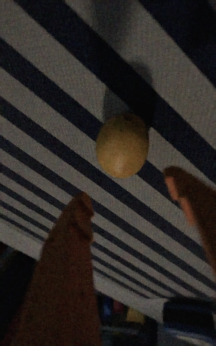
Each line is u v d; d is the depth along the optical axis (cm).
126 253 20.0
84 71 8.5
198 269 18.2
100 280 29.7
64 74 8.8
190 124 8.8
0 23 8.1
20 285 109.6
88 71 8.4
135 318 230.8
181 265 18.5
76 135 11.1
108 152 7.9
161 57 7.3
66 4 7.0
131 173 8.8
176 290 23.4
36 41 8.2
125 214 15.2
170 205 13.0
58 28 7.6
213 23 6.3
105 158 8.2
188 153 9.9
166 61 7.4
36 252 28.9
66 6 7.1
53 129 11.3
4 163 15.0
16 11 7.6
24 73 9.4
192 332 21.8
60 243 5.4
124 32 7.1
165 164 10.8
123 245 19.0
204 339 21.2
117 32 7.2
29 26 7.9
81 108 9.8
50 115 10.6
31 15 7.6
